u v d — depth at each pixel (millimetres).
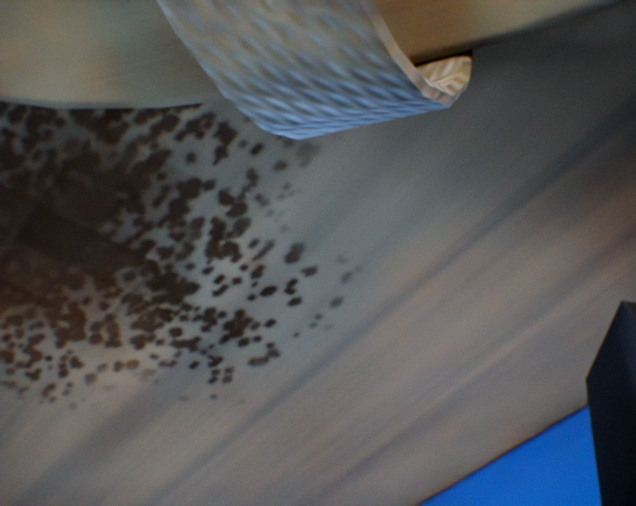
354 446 377
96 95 232
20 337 358
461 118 278
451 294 321
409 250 311
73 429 391
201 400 370
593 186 288
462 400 354
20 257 332
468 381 347
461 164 288
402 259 314
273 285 328
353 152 290
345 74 184
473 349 336
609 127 274
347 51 179
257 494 404
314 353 347
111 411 381
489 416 357
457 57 217
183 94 229
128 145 297
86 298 341
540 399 349
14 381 376
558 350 332
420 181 294
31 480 416
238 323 340
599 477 113
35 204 316
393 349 341
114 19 219
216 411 373
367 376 351
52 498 423
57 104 236
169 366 360
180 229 317
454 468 379
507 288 317
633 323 109
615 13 253
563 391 345
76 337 354
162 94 230
